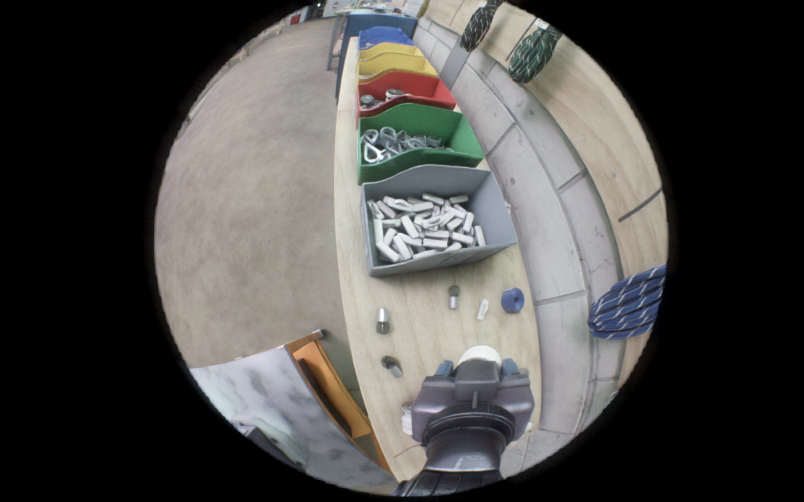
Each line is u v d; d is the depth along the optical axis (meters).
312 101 1.417
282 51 1.792
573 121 0.264
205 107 1.059
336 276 1.024
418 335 0.348
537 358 0.391
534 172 0.427
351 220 0.389
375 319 0.339
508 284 0.437
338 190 0.403
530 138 0.414
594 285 0.289
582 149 0.267
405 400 0.296
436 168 0.342
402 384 0.308
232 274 0.838
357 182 0.412
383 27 0.744
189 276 0.694
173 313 0.512
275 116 1.264
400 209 0.387
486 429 0.079
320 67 1.677
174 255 0.657
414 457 0.240
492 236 0.394
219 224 0.887
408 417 0.254
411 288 0.376
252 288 0.859
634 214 0.178
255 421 0.212
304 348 0.675
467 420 0.092
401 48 0.597
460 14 0.417
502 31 0.308
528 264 0.479
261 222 0.989
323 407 0.335
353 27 0.760
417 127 0.462
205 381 0.198
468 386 0.117
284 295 0.909
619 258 0.230
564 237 0.368
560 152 0.340
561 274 0.378
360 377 0.294
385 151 0.452
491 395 0.111
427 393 0.134
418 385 0.313
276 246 0.977
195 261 0.747
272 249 0.965
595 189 0.275
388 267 0.309
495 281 0.430
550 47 0.177
